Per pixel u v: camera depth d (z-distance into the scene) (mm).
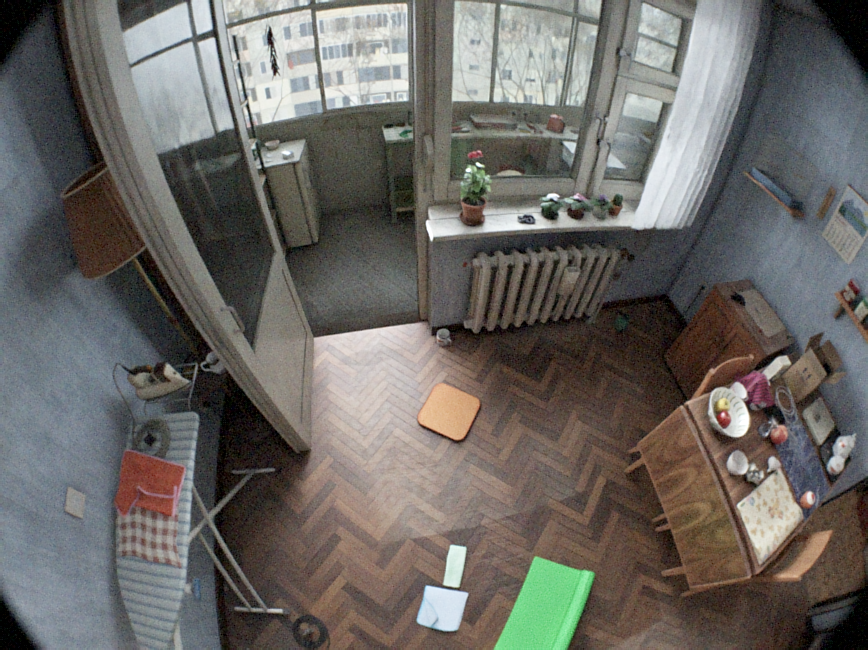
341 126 2743
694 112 1083
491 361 2218
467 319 2316
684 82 992
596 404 2001
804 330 1262
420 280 2153
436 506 1639
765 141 1250
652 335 2356
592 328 2398
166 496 814
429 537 1534
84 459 711
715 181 1694
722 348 1606
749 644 830
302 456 1793
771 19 720
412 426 1930
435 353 2257
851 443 770
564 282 1880
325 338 2332
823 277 1077
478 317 2044
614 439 1844
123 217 732
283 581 1343
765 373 1191
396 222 3190
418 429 1919
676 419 1202
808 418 1014
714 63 881
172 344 1435
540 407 2001
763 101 1136
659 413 1935
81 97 586
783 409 1090
